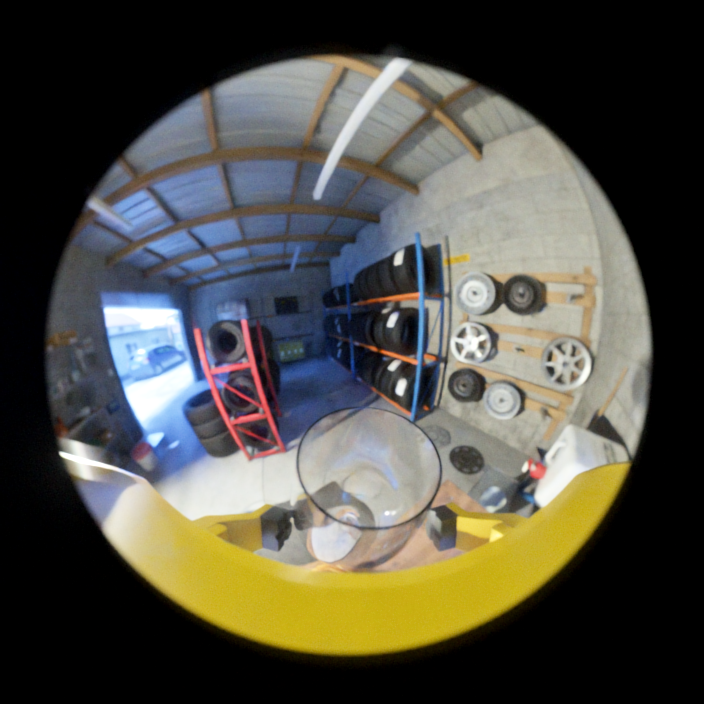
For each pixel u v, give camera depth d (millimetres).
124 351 3077
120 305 819
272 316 4322
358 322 2474
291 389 2948
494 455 992
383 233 2283
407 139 595
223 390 1092
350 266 3643
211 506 650
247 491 902
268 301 4353
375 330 1995
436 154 726
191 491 698
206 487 806
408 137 572
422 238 1654
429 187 1200
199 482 825
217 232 1644
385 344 1961
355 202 1860
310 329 5209
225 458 1210
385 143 688
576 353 446
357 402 2395
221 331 1008
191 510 528
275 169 902
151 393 2379
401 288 1535
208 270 2584
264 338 2284
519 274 714
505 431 1087
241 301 3500
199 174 506
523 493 326
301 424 1912
